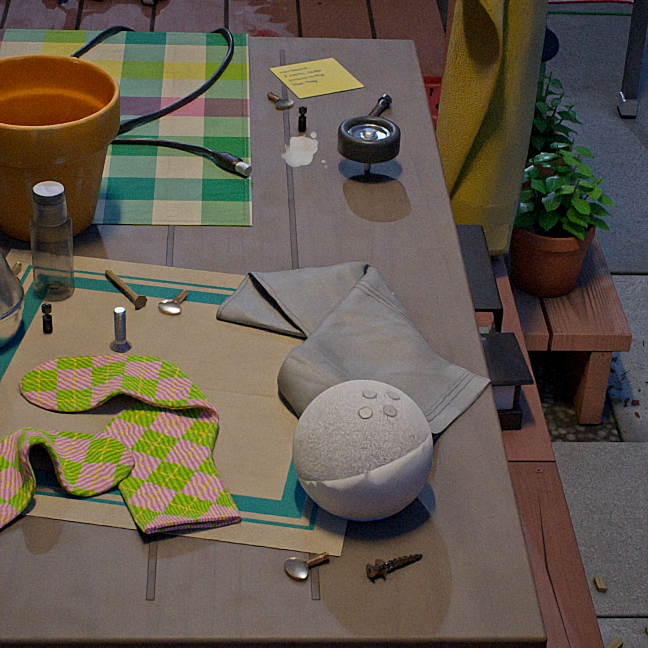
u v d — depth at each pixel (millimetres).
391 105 1695
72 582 1091
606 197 2743
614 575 2504
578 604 1889
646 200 3514
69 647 1051
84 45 1766
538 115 2971
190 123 1641
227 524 1144
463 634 1067
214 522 1141
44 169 1379
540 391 2929
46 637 1049
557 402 2904
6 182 1395
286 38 1820
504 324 2362
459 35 2225
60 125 1351
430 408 1262
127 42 1792
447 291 1406
